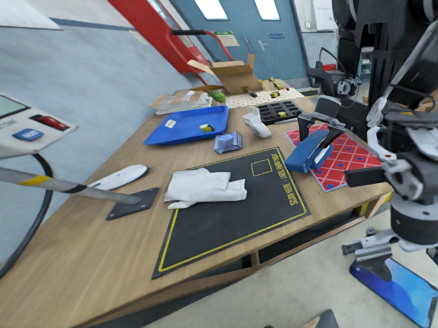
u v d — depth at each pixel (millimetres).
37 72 422
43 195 318
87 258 239
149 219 288
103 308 193
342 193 325
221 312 218
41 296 204
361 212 894
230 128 576
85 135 443
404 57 287
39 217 263
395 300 217
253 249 246
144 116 684
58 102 428
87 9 728
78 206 316
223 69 779
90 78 552
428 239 126
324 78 256
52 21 533
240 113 691
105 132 497
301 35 2684
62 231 274
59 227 280
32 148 208
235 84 898
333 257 269
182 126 596
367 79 3879
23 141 204
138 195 326
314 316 212
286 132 536
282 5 2376
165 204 314
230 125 597
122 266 229
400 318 209
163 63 1131
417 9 198
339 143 472
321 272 252
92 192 257
